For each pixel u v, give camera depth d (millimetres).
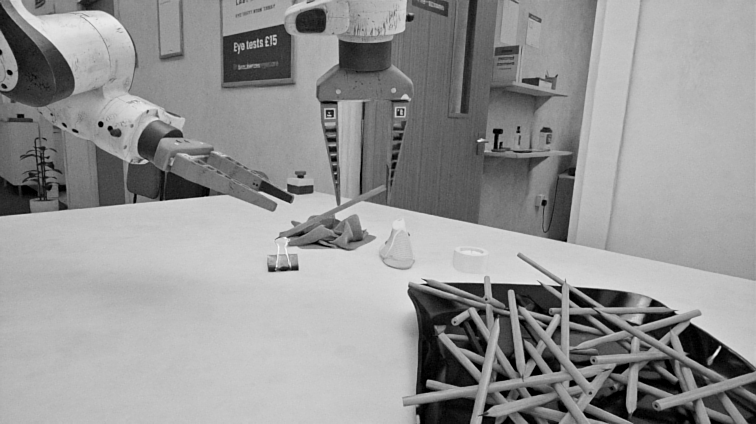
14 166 5440
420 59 1947
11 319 534
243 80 2210
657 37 1015
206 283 676
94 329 518
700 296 707
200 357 467
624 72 1056
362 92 504
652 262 886
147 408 382
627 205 1093
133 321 542
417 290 578
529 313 487
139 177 2959
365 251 882
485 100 2369
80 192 4547
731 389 398
